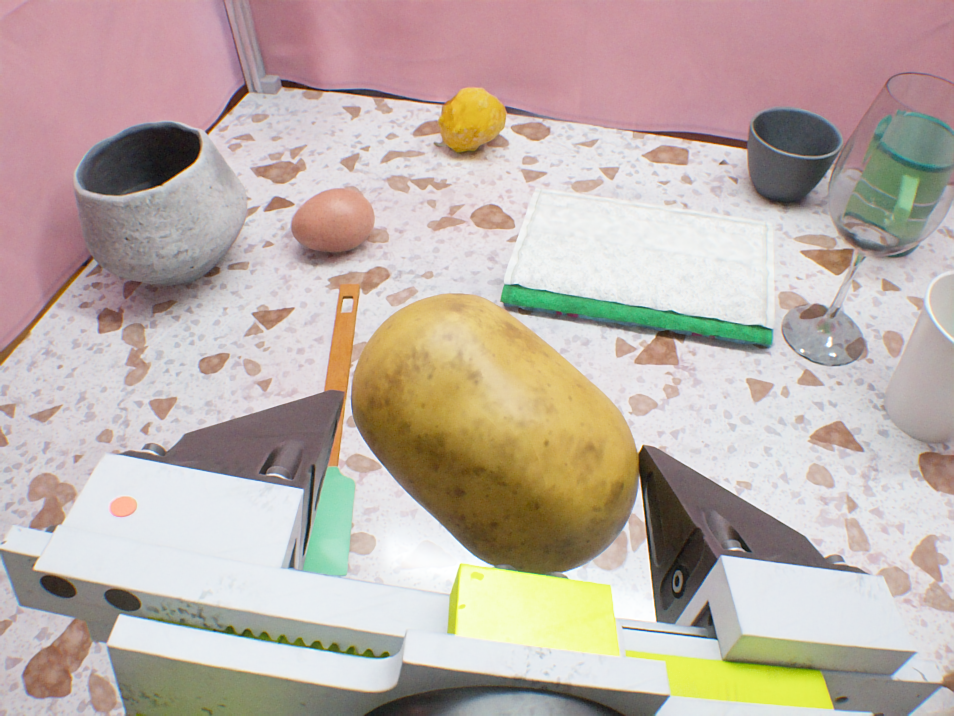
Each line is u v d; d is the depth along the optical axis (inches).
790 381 21.97
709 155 29.86
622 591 17.83
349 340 23.38
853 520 18.81
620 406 21.56
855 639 5.58
